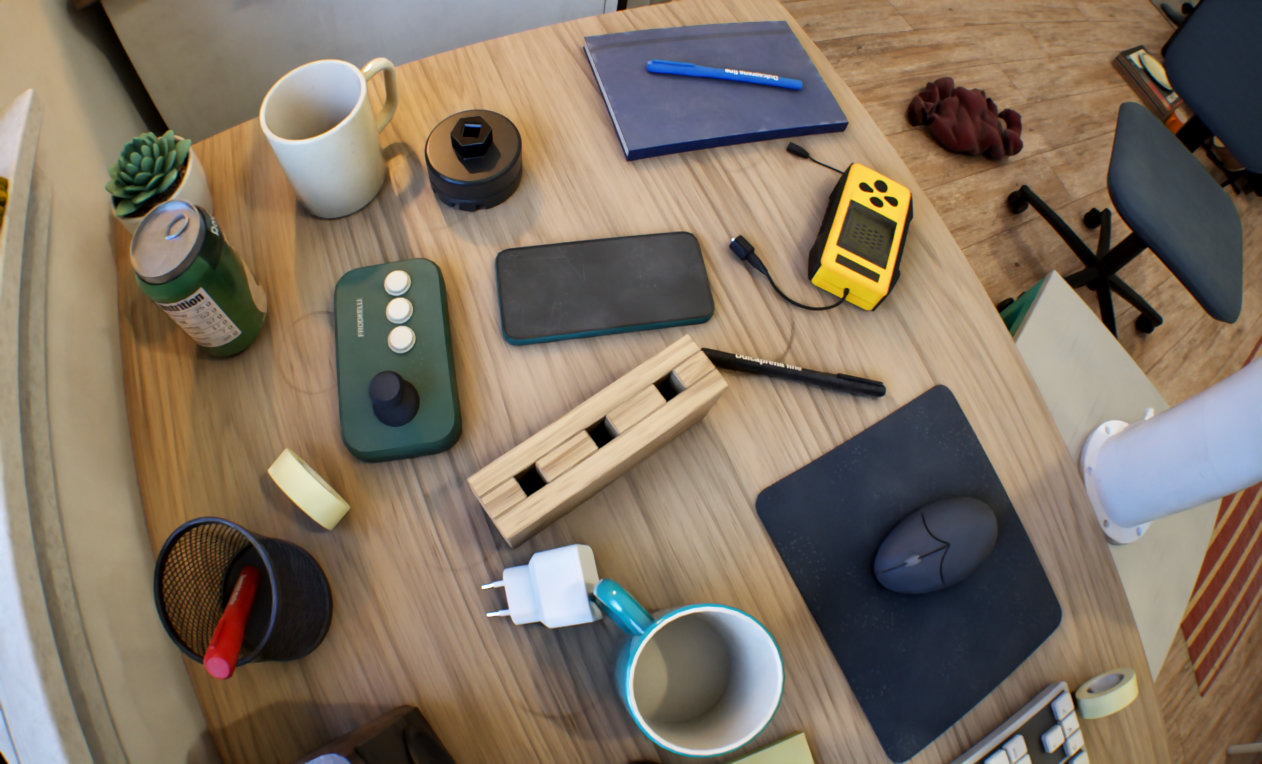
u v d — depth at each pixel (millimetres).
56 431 303
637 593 403
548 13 741
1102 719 387
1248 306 1643
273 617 279
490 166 468
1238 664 1119
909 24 1819
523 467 360
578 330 458
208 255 337
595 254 482
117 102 513
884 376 483
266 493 392
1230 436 345
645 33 574
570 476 361
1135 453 458
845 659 396
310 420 416
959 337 507
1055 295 594
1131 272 1566
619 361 462
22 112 270
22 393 261
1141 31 2254
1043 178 1640
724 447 447
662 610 350
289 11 561
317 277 457
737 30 593
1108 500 488
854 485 444
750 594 410
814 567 419
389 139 512
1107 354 576
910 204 516
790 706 383
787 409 463
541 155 521
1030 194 1474
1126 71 1977
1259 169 992
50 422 299
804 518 431
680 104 543
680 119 536
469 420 432
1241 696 1078
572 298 466
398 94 480
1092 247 1571
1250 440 323
